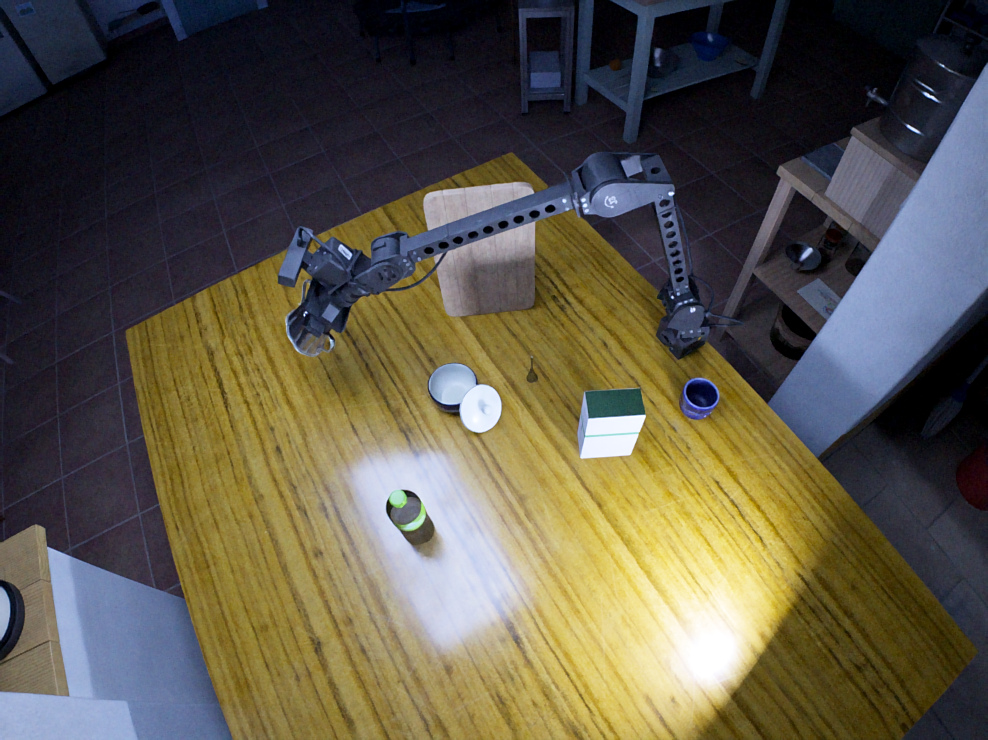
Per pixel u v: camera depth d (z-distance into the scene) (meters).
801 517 1.007
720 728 0.818
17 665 0.840
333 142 3.187
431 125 3.206
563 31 3.082
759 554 0.977
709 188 2.751
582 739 0.830
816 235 1.910
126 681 1.060
